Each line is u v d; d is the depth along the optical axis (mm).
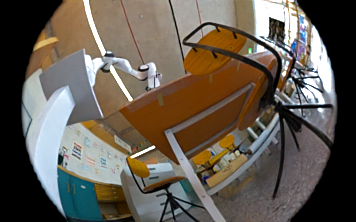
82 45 1476
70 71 197
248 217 155
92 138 1792
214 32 392
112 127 3855
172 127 690
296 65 1480
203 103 675
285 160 338
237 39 309
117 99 3242
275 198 135
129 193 769
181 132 787
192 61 419
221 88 663
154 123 585
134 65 2823
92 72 482
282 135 241
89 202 417
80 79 245
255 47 3034
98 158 1650
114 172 1911
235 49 302
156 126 610
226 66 548
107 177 1544
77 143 1197
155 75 837
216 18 2677
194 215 560
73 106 258
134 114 478
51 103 121
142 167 926
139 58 2755
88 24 1168
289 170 208
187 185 4390
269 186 274
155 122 583
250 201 290
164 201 888
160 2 1738
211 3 2139
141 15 1827
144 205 712
